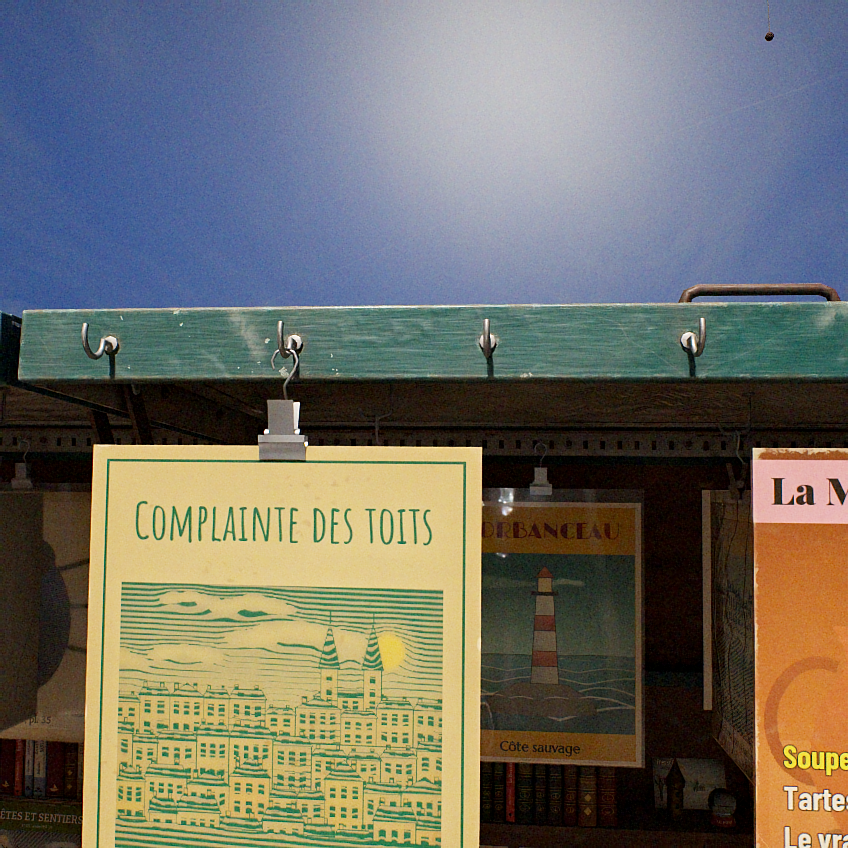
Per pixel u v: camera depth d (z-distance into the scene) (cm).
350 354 59.0
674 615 163.8
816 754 51.6
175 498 56.8
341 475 55.8
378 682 54.7
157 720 55.9
